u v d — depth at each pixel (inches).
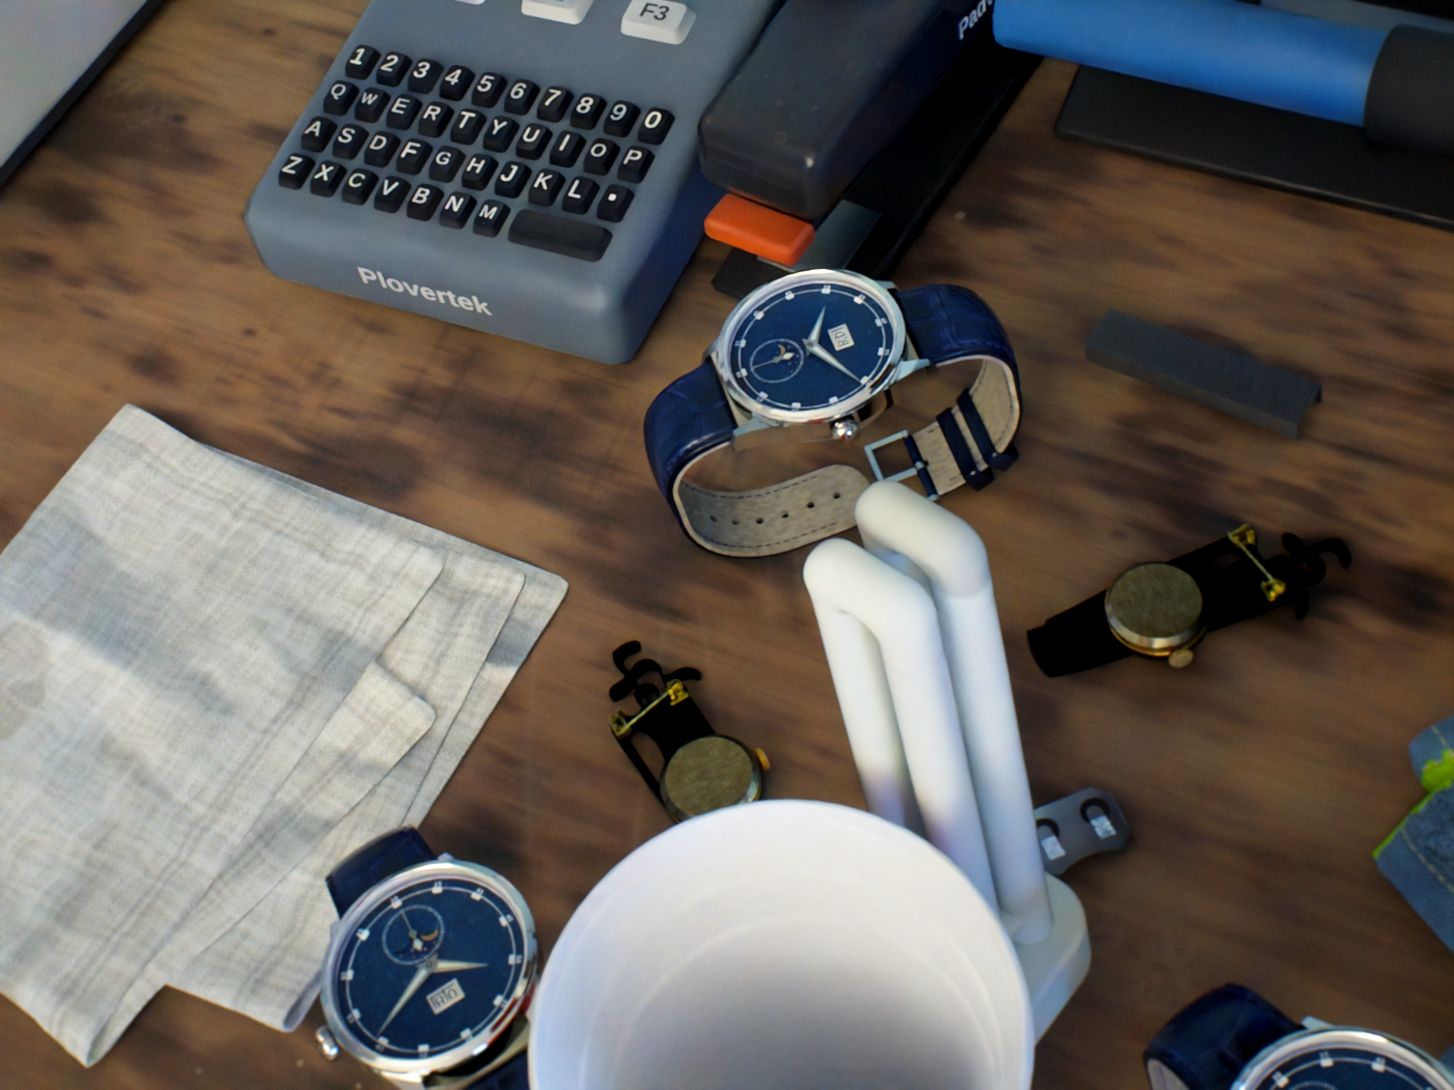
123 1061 21.95
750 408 22.09
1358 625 22.23
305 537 24.94
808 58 24.63
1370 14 25.13
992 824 18.26
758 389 22.30
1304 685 21.96
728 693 23.02
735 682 23.08
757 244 24.58
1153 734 21.94
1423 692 21.72
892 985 18.17
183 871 22.79
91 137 29.49
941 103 26.74
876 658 16.68
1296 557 22.59
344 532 24.89
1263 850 21.10
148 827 23.16
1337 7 25.28
